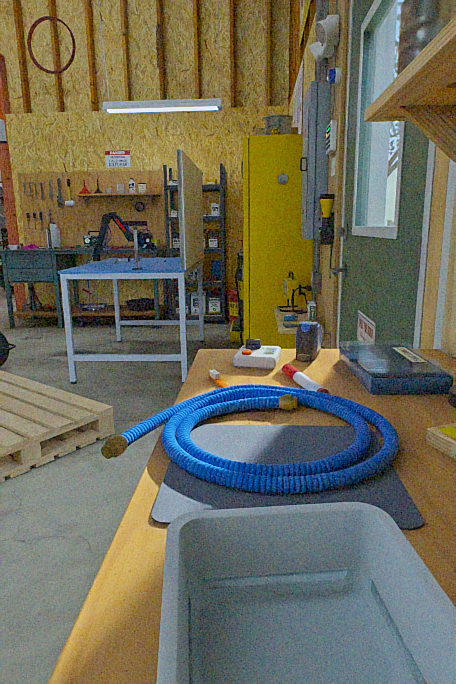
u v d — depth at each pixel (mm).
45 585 1566
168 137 5609
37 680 1237
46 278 5443
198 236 4181
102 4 5456
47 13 5508
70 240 5929
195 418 585
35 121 5651
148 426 566
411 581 247
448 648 211
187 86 5602
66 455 2459
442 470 483
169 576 243
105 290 6071
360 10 1764
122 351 4502
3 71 5613
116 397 3287
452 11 714
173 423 570
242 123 5528
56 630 1390
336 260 2214
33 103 5740
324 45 2153
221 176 5294
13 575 1613
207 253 5892
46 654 1312
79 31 5532
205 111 5521
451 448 506
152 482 468
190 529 290
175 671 192
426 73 586
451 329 895
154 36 5501
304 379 724
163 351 4481
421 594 236
